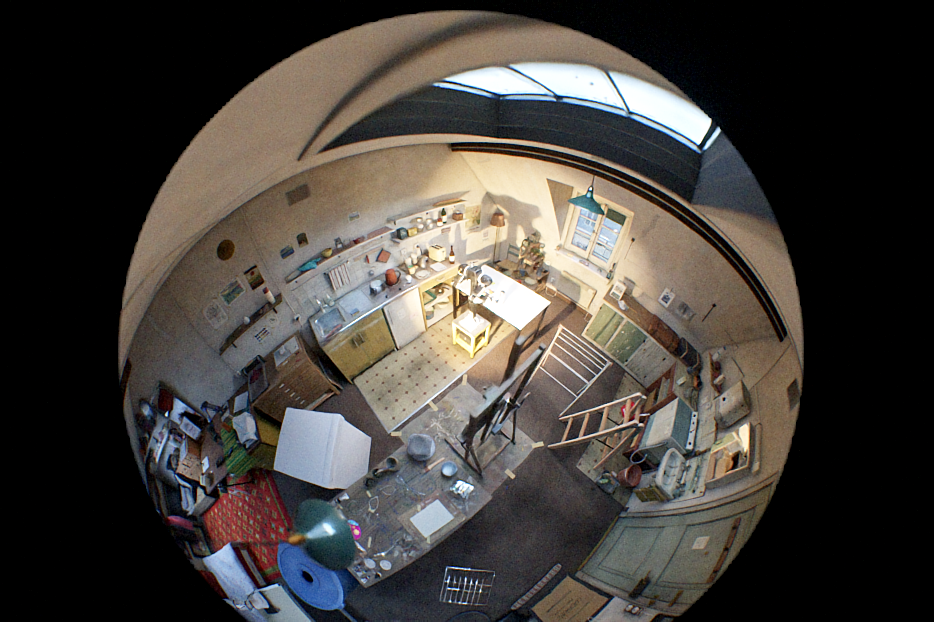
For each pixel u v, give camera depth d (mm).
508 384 937
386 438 2211
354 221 1837
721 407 783
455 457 2106
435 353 2913
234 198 355
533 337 3089
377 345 2558
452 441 2213
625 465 1881
